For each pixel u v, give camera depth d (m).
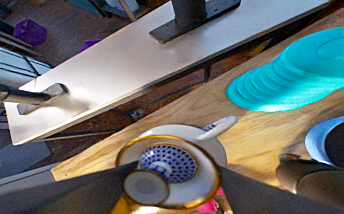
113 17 1.724
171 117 0.235
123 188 0.061
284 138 0.175
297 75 0.102
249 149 0.184
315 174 0.098
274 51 0.211
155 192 0.057
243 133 0.192
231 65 1.031
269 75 0.123
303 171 0.108
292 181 0.109
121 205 0.204
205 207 0.162
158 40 0.241
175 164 0.079
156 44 0.253
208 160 0.075
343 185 0.080
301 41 0.097
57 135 0.387
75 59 0.324
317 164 0.114
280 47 0.210
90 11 1.956
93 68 0.292
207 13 0.223
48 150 1.398
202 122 0.215
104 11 1.620
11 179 0.663
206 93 0.227
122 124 1.199
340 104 0.167
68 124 0.304
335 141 0.156
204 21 0.224
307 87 0.109
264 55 0.214
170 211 0.193
